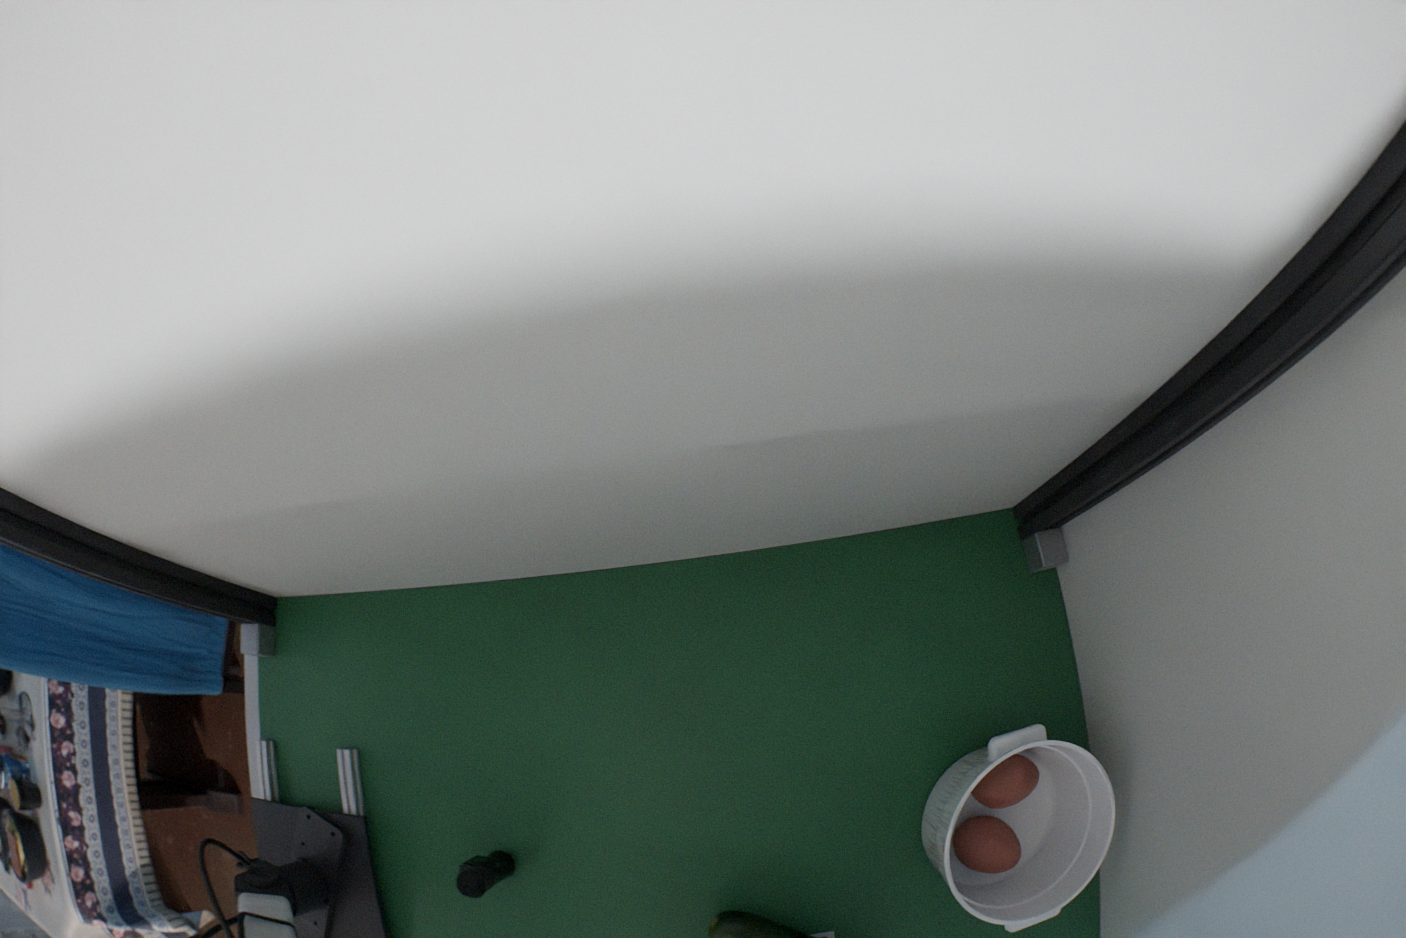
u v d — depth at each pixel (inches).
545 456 12.91
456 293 7.44
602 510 16.90
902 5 4.16
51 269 4.06
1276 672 9.97
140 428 8.31
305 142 4.49
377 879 18.80
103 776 25.82
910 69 4.91
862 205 6.91
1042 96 5.10
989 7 4.07
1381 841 4.59
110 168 3.45
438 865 19.24
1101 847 14.91
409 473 12.70
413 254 6.54
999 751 16.98
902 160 6.18
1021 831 18.70
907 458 16.12
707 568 23.80
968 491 20.37
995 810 19.20
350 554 18.20
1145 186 6.34
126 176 3.68
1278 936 6.75
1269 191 5.92
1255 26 3.25
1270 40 3.33
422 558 19.56
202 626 36.72
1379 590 6.58
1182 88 4.54
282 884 14.44
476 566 21.36
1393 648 5.91
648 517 18.06
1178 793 13.55
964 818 19.22
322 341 7.67
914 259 8.03
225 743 50.24
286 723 21.48
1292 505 9.68
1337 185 5.28
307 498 13.14
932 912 17.84
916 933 17.52
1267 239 7.11
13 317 4.24
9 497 8.64
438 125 4.87
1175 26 3.72
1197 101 4.67
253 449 10.24
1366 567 7.06
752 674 22.13
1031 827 18.71
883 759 20.55
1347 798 6.28
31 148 2.45
